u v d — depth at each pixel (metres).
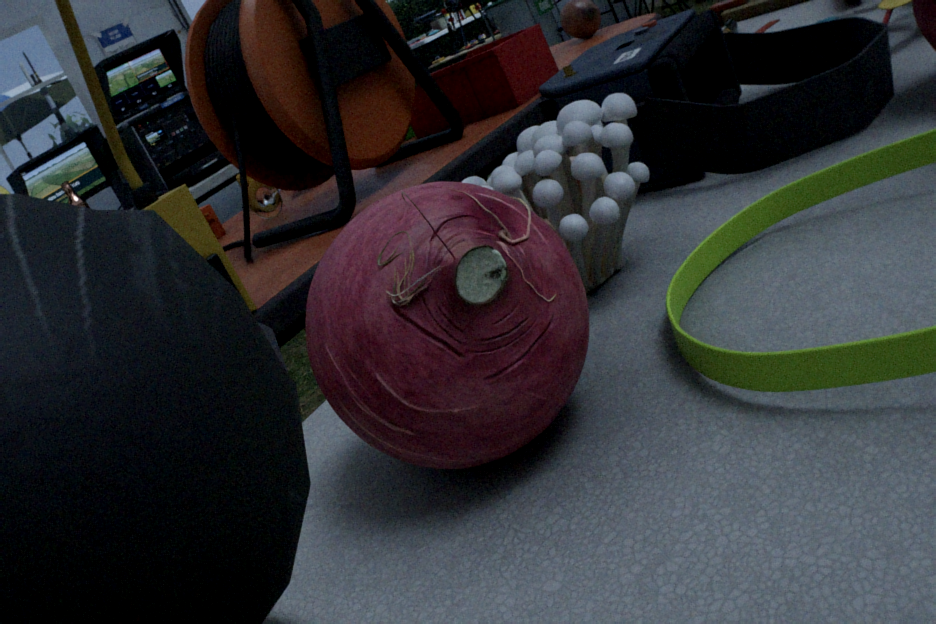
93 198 3.396
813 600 0.151
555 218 0.317
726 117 0.359
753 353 0.209
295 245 0.777
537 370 0.220
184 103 3.150
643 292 0.319
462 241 0.216
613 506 0.213
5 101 3.081
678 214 0.374
